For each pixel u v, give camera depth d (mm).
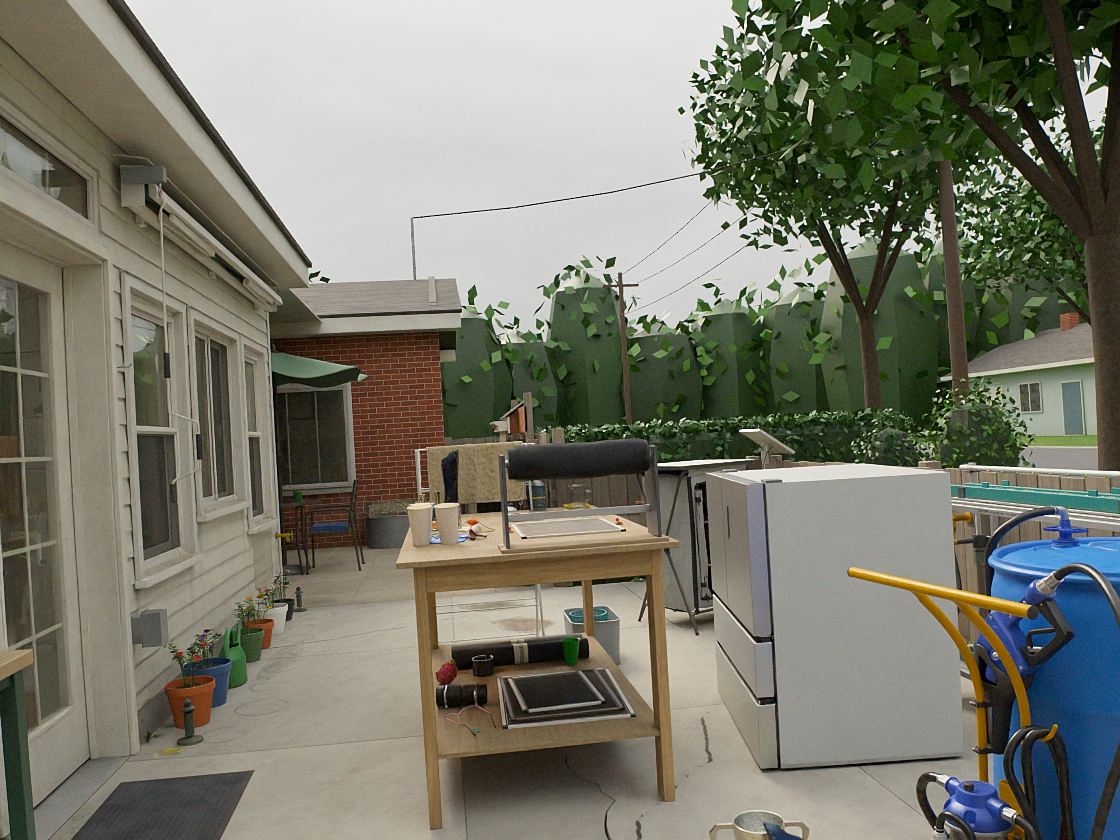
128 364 3663
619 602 6106
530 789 2928
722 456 12106
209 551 4871
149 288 3981
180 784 3101
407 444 10648
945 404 8769
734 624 3317
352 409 10565
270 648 5262
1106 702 1526
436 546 2976
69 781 3162
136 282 3806
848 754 2930
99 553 3430
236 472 5712
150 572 3800
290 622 6038
